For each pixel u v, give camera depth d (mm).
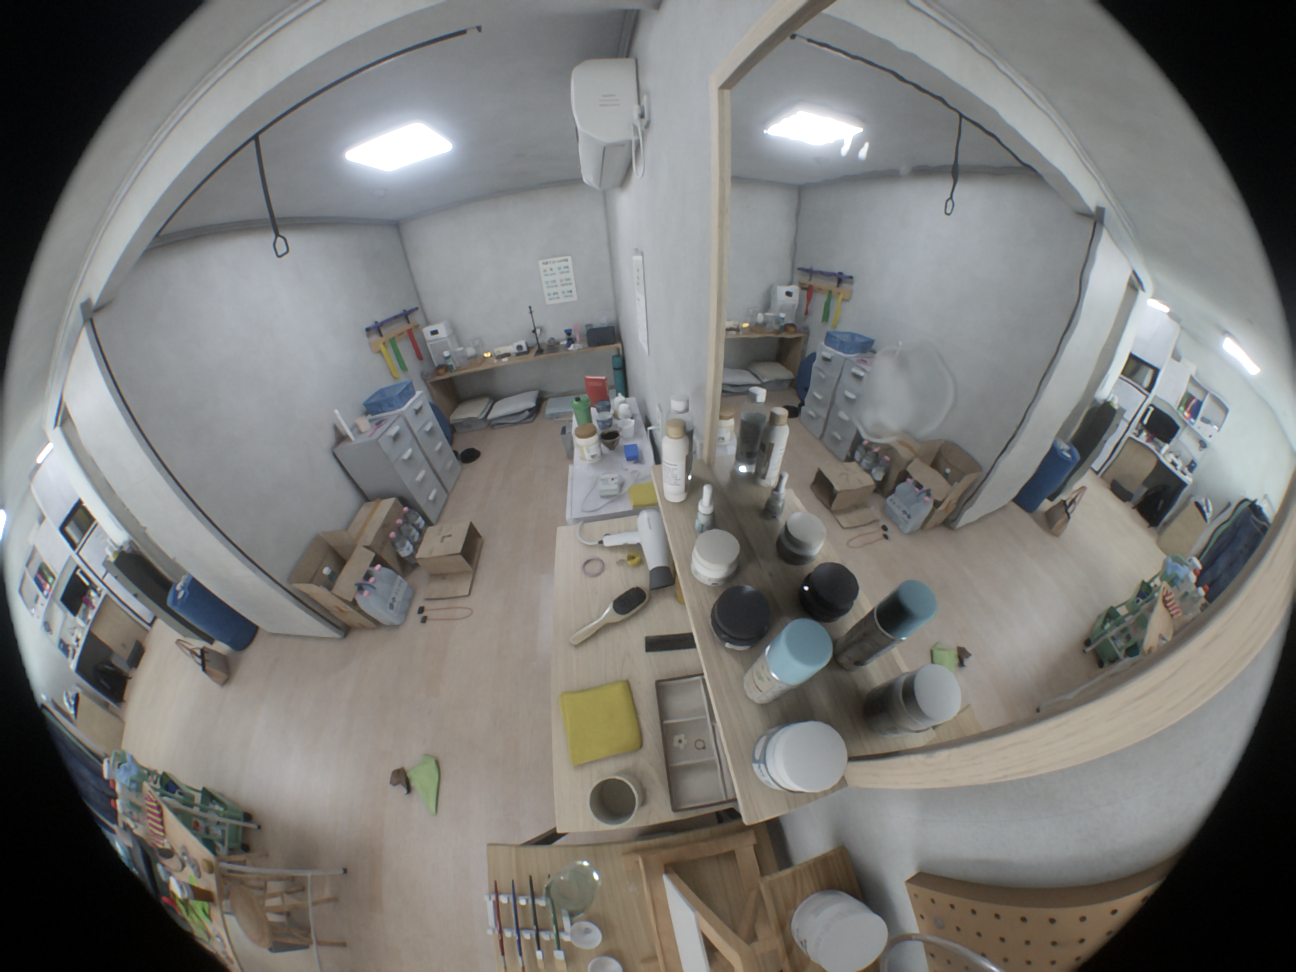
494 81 582
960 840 80
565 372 3431
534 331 3023
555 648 661
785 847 355
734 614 318
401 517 1770
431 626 1438
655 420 1390
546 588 1647
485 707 1134
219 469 719
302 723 874
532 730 1071
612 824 321
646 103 494
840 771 155
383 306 1992
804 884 172
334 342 1490
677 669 615
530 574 1722
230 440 783
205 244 437
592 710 542
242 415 850
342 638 1311
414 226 2074
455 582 1655
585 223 2447
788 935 124
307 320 1234
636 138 644
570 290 2845
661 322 892
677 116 377
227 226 517
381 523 1564
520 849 356
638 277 1155
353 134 549
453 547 1637
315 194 827
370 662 1230
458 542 1666
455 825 718
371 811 667
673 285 674
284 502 1094
